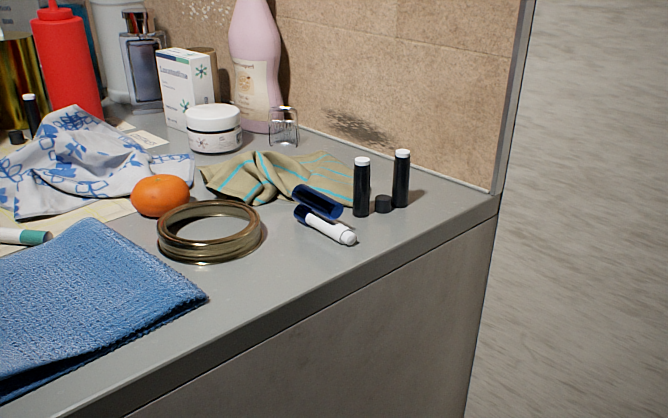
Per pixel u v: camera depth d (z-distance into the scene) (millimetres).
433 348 658
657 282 540
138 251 475
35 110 724
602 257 570
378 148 710
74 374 378
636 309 565
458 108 606
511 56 540
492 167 604
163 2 924
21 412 350
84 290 444
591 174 546
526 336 676
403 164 562
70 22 678
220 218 567
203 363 414
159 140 752
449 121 620
